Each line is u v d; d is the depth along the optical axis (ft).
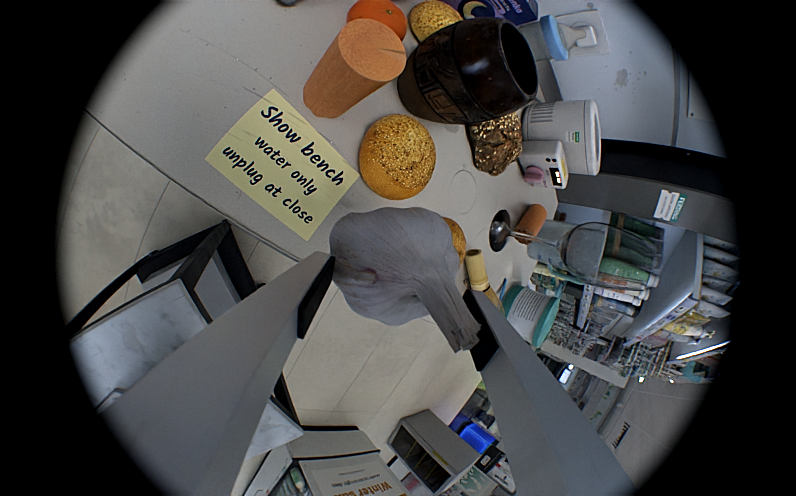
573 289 3.058
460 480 5.354
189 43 0.227
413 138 0.523
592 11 0.438
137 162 1.549
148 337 0.507
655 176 0.806
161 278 1.462
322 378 4.153
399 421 6.289
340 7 0.394
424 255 0.254
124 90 0.167
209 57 0.275
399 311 0.273
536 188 1.305
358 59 0.269
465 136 0.794
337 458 3.530
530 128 0.977
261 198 0.455
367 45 0.268
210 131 0.343
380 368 5.099
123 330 0.426
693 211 0.635
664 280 1.348
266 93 0.390
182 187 0.337
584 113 0.725
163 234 2.029
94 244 1.258
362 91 0.339
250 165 0.420
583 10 0.478
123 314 0.429
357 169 0.582
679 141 0.606
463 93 0.410
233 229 2.674
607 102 0.877
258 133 0.410
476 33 0.305
